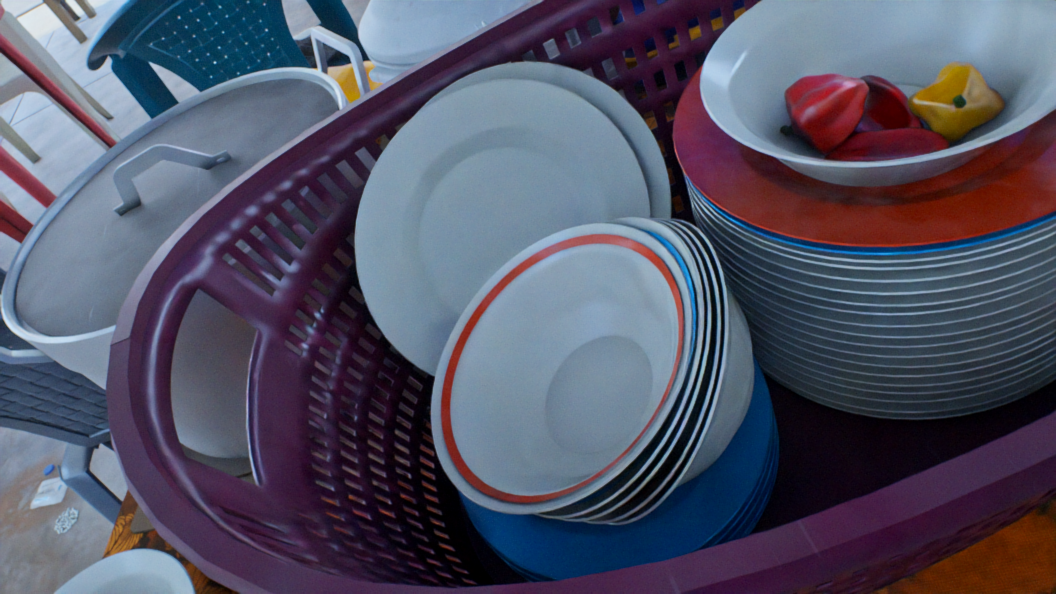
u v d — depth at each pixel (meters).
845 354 0.398
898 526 0.206
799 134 0.377
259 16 1.603
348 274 0.494
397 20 0.744
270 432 0.391
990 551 0.381
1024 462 0.203
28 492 1.840
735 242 0.385
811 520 0.213
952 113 0.339
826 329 0.381
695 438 0.344
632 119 0.520
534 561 0.404
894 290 0.343
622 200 0.534
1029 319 0.355
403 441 0.500
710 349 0.350
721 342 0.348
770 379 0.483
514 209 0.518
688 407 0.332
